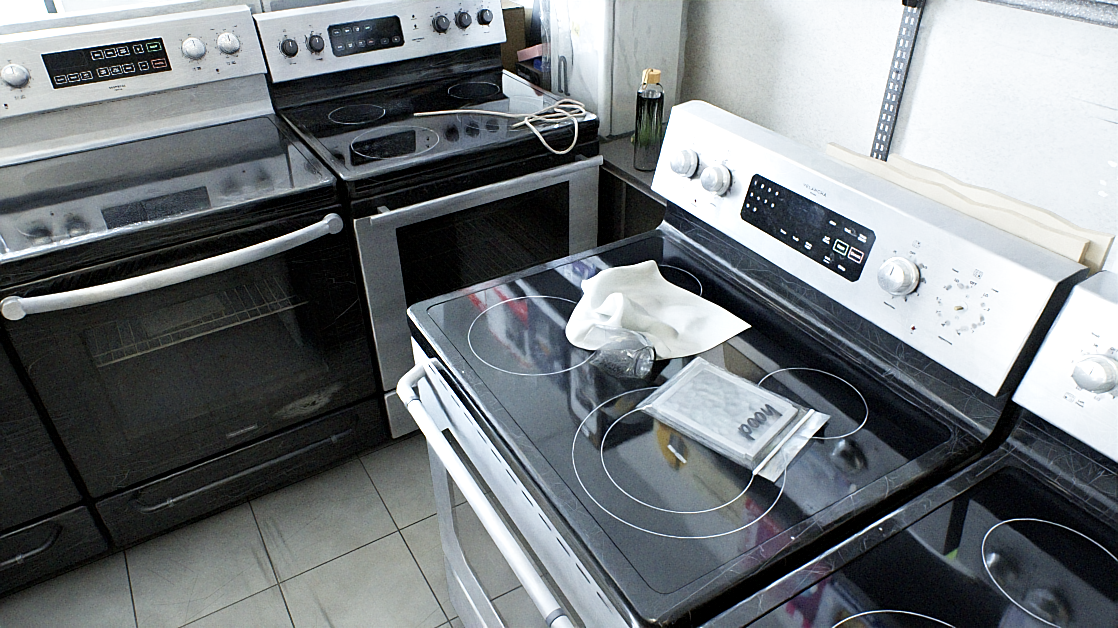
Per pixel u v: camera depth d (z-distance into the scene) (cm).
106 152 201.0
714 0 229.8
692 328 130.2
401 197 194.9
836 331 127.2
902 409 113.1
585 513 97.5
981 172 174.2
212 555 205.5
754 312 134.7
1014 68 161.0
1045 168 161.8
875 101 192.4
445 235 262.2
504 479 117.2
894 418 111.5
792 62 211.4
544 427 111.1
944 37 172.1
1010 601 86.2
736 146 135.0
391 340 214.9
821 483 101.3
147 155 198.8
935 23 172.9
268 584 197.6
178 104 211.4
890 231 111.5
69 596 195.5
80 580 199.5
